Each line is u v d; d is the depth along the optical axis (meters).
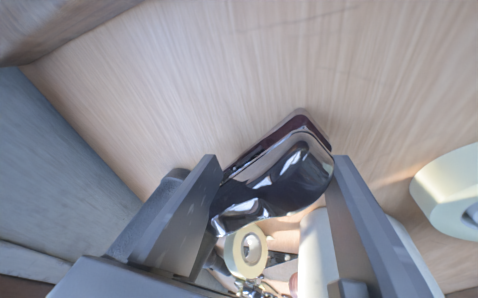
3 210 0.129
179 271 0.058
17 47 0.074
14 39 0.068
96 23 0.070
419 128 0.062
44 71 0.114
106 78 0.098
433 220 0.069
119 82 0.097
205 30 0.063
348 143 0.076
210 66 0.072
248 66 0.067
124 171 0.197
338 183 0.056
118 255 0.090
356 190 0.050
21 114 0.130
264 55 0.062
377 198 0.094
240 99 0.079
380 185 0.086
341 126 0.072
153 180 0.186
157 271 0.051
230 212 0.074
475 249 0.095
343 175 0.057
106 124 0.136
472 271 0.111
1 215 0.128
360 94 0.061
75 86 0.114
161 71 0.082
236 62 0.068
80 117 0.142
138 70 0.087
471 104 0.051
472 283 0.121
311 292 0.082
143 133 0.127
